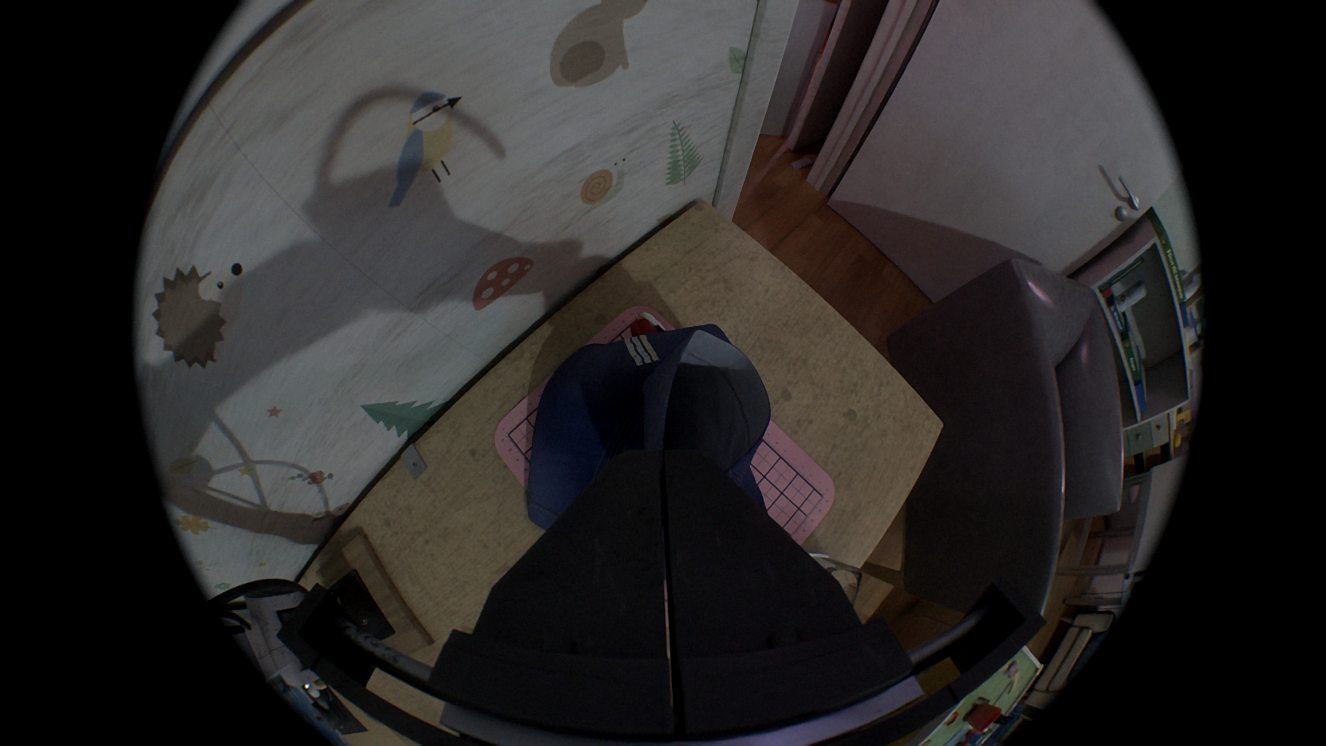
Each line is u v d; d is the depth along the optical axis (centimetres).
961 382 47.8
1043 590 14.9
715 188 45.1
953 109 61.2
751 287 36.3
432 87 10.8
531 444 28.6
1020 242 66.7
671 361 17.4
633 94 21.5
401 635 17.1
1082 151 29.4
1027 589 18.3
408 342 21.3
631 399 26.2
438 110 12.1
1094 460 29.1
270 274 8.5
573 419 25.7
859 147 105.5
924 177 86.0
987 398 40.7
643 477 8.7
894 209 104.8
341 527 21.8
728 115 32.8
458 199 17.3
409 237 16.1
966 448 44.0
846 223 127.8
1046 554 18.2
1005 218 67.7
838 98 122.1
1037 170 48.1
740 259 37.7
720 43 22.4
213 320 5.2
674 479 8.6
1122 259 27.2
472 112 13.8
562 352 32.4
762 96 32.1
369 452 23.8
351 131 8.8
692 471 9.1
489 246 22.4
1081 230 42.1
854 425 31.0
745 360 19.3
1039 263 63.0
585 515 7.0
